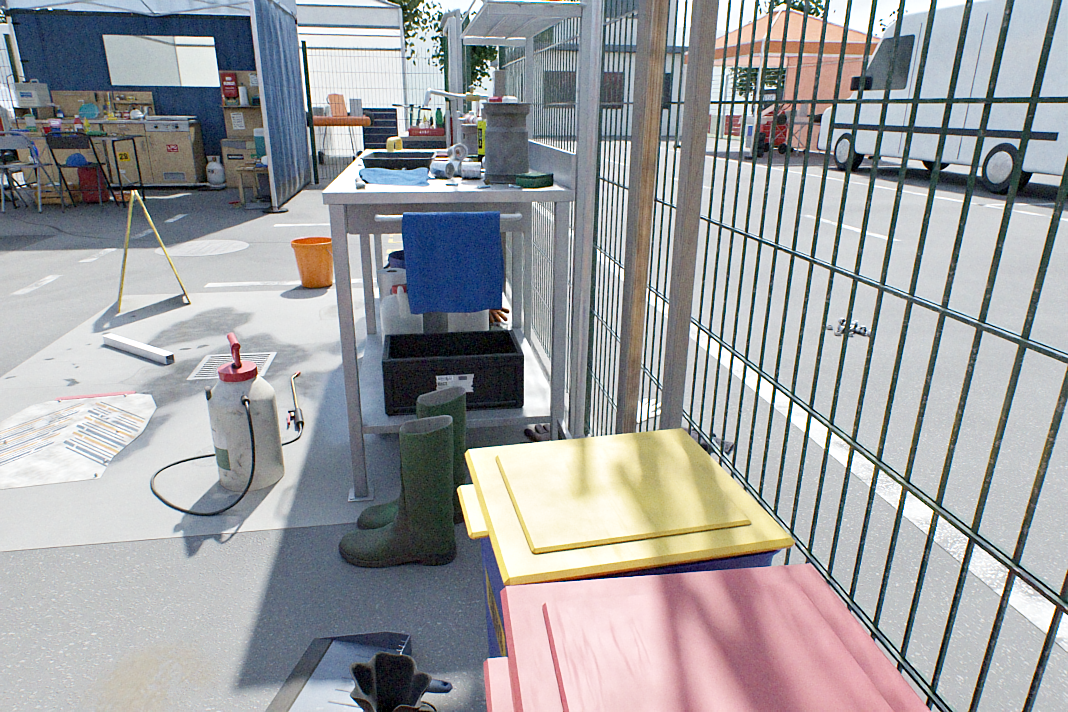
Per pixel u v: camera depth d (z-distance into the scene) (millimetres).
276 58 7561
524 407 2048
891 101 759
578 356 1628
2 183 6956
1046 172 8601
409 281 1730
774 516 1065
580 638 665
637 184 1454
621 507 883
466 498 917
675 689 608
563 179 1865
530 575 764
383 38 14398
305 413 2527
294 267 4789
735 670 629
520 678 626
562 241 1829
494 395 2023
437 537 1677
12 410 2529
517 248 2670
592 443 1064
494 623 986
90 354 3098
